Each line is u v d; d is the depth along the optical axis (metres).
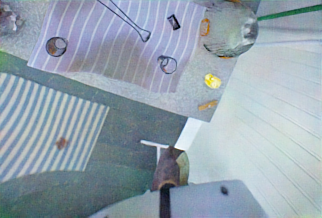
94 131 1.387
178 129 1.609
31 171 1.280
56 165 1.320
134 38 0.511
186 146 1.493
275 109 0.982
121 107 1.446
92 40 0.479
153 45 0.529
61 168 1.332
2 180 1.246
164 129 1.569
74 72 0.471
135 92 0.524
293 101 0.920
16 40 0.426
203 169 1.232
